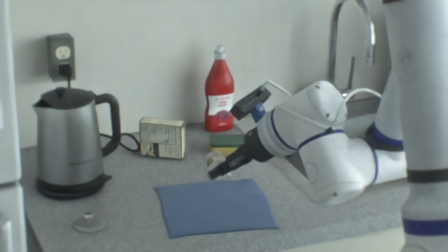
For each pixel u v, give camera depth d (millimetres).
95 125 2198
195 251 2009
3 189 1710
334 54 2610
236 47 2589
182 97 2581
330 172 1925
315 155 1943
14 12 2329
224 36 2564
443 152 1578
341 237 2142
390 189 2269
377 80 2800
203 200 2211
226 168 2088
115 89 2500
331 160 1931
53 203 2190
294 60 2671
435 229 1576
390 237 2249
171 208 2172
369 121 2684
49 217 2131
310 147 1951
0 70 1625
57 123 2147
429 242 1585
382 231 2234
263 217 2140
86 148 2182
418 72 1577
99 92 2486
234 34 2573
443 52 1569
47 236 2055
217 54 2495
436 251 1578
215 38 2556
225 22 2550
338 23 2682
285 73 2675
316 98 1948
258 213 2157
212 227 2096
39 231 2074
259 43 2611
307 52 2678
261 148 2059
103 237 2055
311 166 1950
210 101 2531
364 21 2414
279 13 2601
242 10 2556
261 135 2040
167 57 2523
